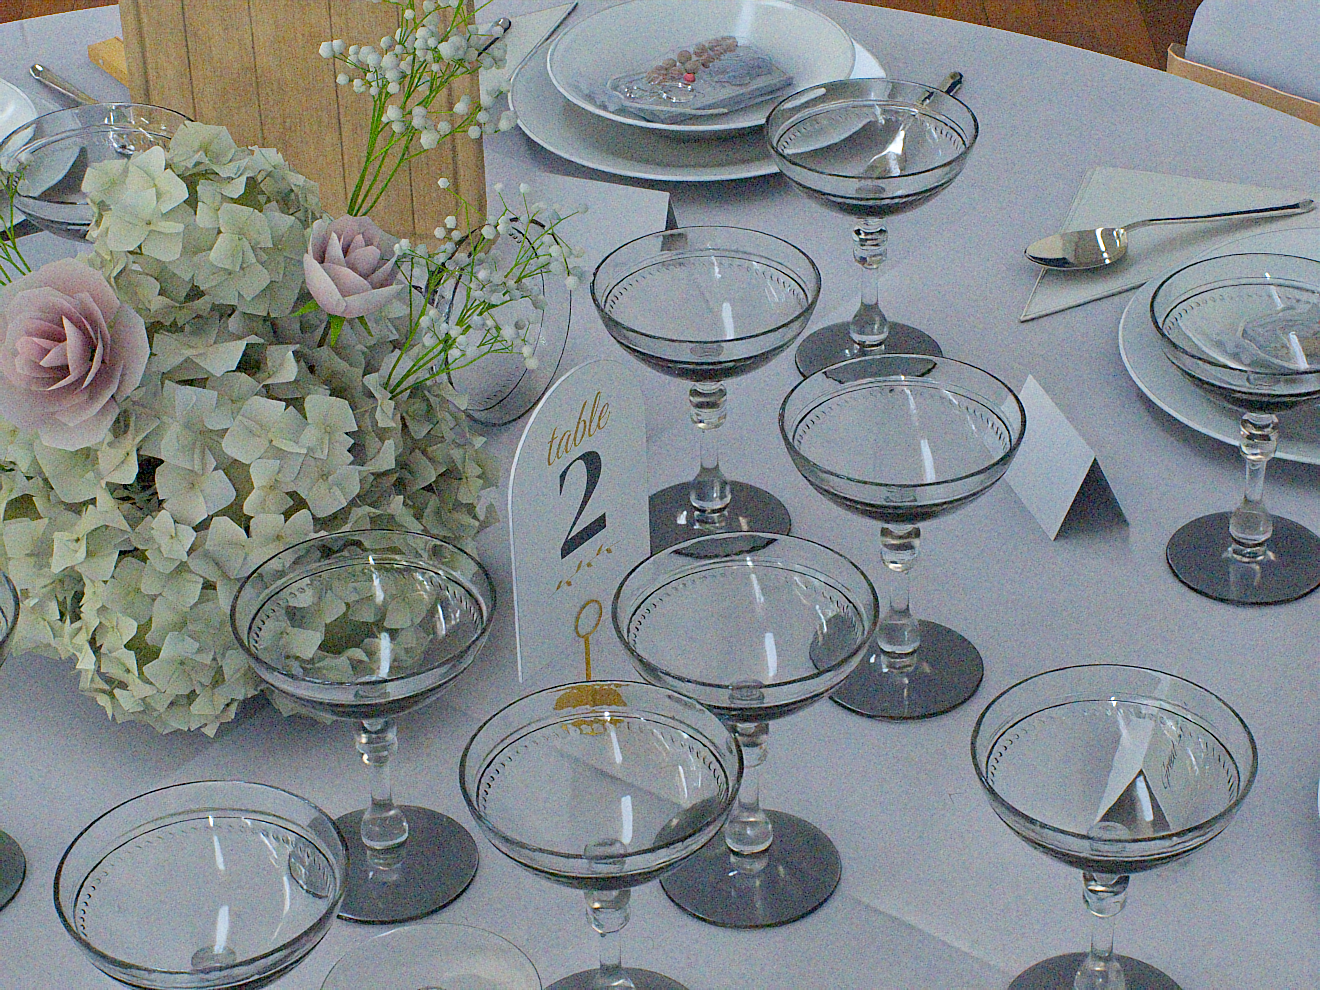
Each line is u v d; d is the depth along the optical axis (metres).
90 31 2.338
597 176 2.145
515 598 1.585
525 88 2.212
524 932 1.548
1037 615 1.741
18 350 1.575
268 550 1.583
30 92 2.221
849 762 1.645
